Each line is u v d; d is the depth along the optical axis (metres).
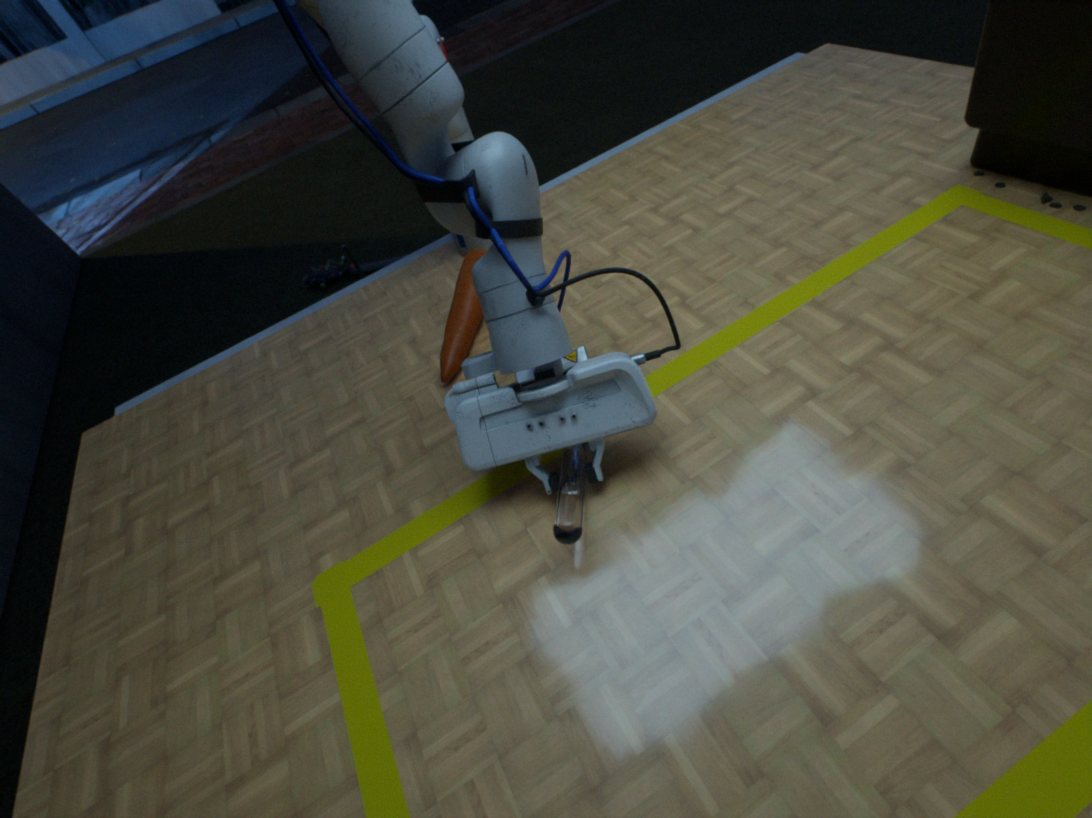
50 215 4.511
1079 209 0.638
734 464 0.534
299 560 0.589
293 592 0.564
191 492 0.703
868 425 0.525
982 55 0.605
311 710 0.480
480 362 0.532
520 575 0.514
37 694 0.561
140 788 0.472
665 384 0.622
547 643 0.467
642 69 3.361
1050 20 0.536
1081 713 0.353
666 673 0.429
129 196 4.305
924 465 0.486
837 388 0.561
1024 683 0.370
